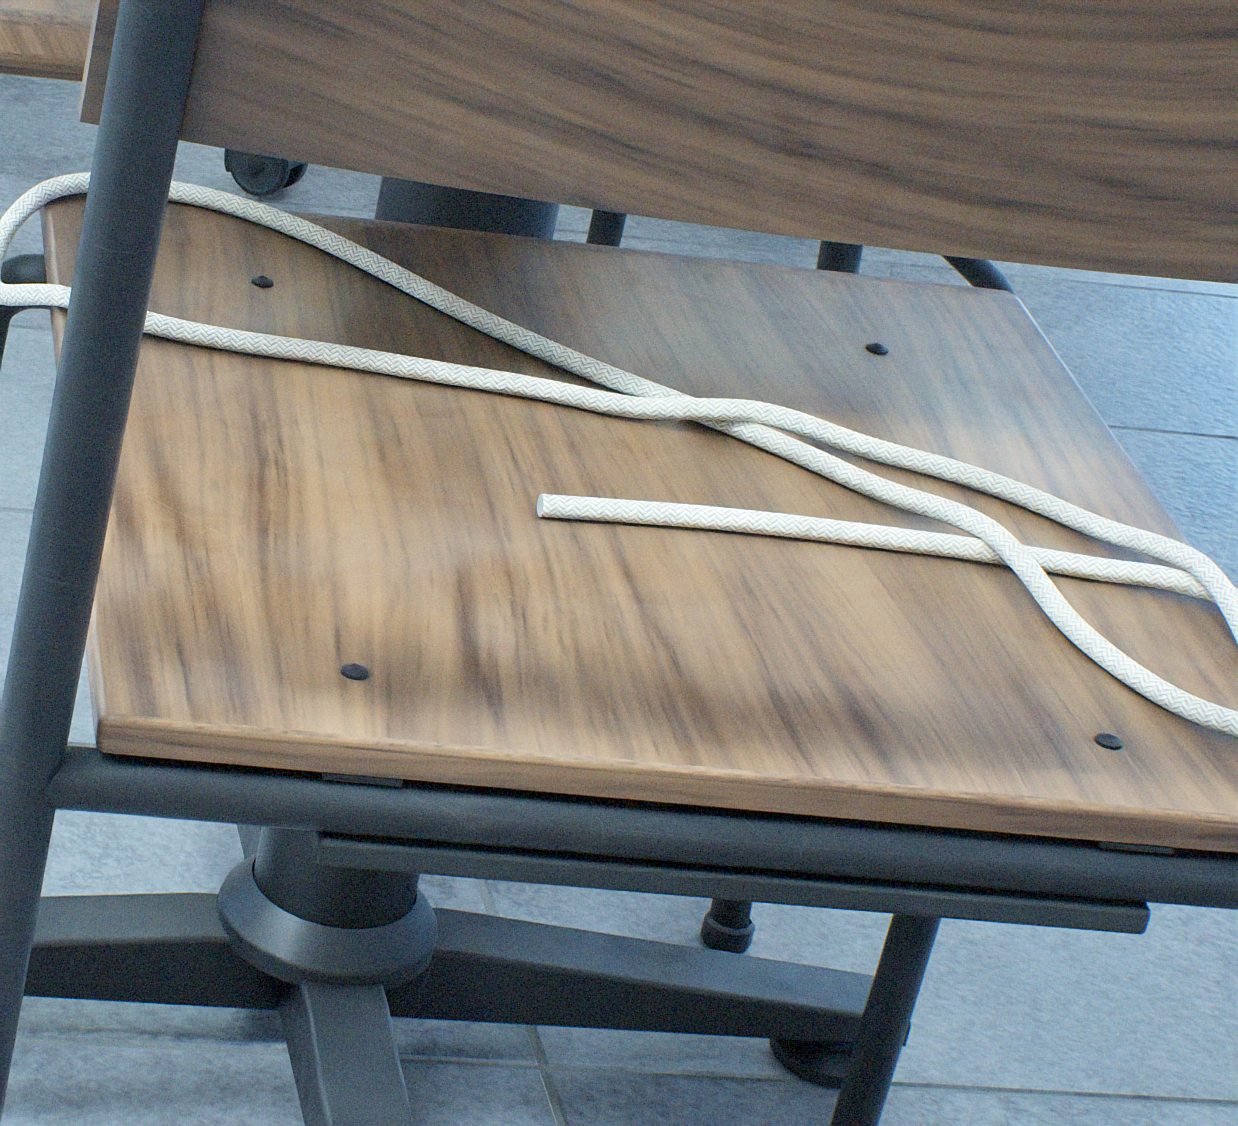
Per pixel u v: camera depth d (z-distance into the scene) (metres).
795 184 0.932
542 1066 1.701
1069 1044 1.788
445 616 1.121
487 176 0.931
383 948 1.632
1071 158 0.932
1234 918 1.925
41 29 1.561
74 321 0.947
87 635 1.081
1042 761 1.098
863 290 1.429
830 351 1.366
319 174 2.705
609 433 1.266
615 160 0.927
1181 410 2.556
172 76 0.902
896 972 1.581
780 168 0.929
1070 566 1.216
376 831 1.054
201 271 1.339
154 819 1.842
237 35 0.914
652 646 1.125
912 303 1.425
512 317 1.347
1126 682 1.150
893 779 1.073
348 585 1.130
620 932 1.815
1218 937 1.905
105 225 0.926
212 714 1.043
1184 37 0.914
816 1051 1.726
